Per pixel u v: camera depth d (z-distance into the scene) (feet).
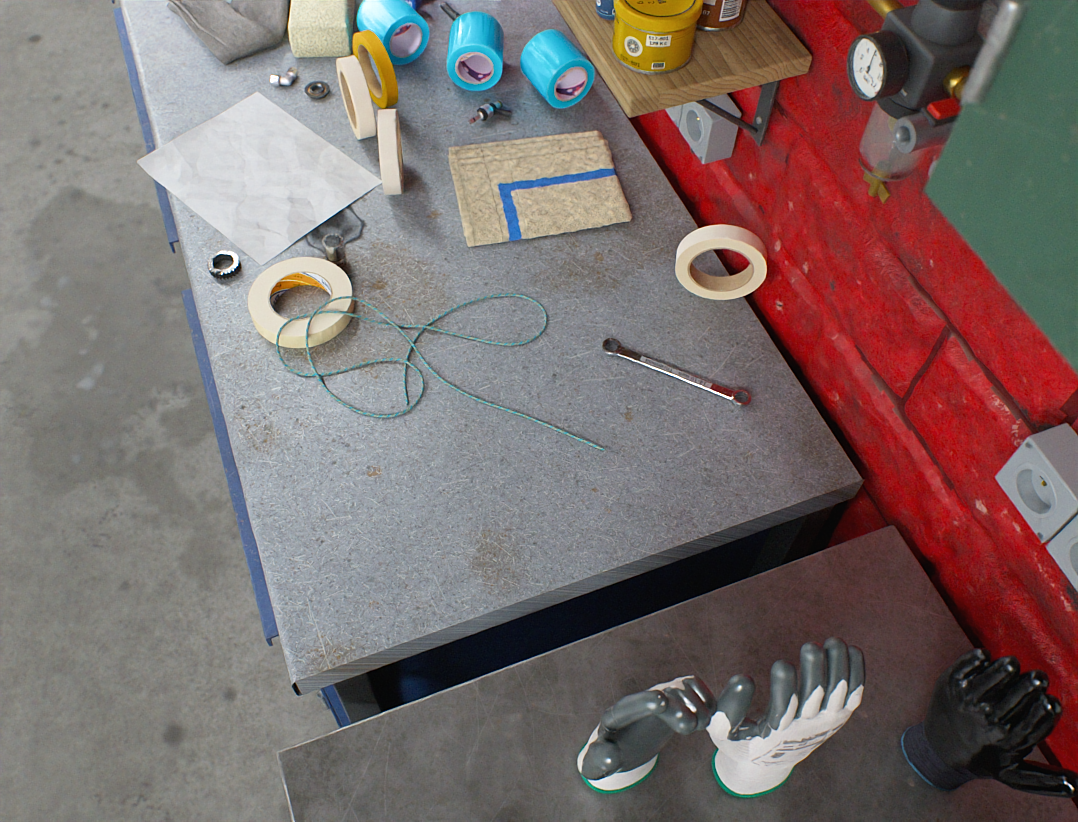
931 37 2.408
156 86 4.897
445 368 3.967
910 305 3.255
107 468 7.049
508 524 3.578
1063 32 1.295
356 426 3.804
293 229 4.364
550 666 3.284
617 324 4.103
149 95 4.858
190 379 7.492
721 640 3.343
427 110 4.829
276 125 4.748
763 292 4.176
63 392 7.407
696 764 3.115
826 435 3.810
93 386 7.442
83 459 7.087
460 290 4.194
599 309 4.145
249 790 5.848
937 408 3.280
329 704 4.028
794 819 3.027
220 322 4.078
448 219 4.423
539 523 3.581
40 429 7.222
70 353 7.610
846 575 3.484
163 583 6.571
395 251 4.312
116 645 6.328
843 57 3.198
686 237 4.002
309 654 3.298
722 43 3.313
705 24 3.331
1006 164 1.462
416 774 3.084
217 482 7.005
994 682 2.586
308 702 6.145
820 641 3.347
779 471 3.717
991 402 3.029
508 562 3.492
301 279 4.167
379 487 3.654
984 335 2.944
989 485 3.135
